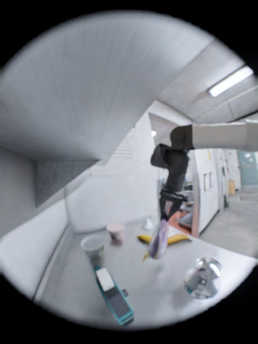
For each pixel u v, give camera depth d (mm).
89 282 160
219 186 1603
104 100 71
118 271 219
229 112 894
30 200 177
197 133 152
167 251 291
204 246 241
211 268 96
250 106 509
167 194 205
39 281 76
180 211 2314
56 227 303
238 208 1253
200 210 1101
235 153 2437
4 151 92
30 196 180
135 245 372
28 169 181
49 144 137
